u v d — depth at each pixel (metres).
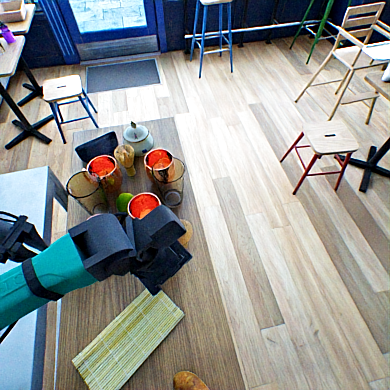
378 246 1.789
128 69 3.136
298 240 1.828
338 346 1.453
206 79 2.989
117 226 0.349
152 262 0.438
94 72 3.113
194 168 2.222
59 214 1.983
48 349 1.468
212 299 0.618
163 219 0.377
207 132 2.476
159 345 0.564
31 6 2.423
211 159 2.278
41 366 0.566
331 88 2.848
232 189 2.089
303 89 2.578
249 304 1.590
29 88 2.912
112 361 0.543
